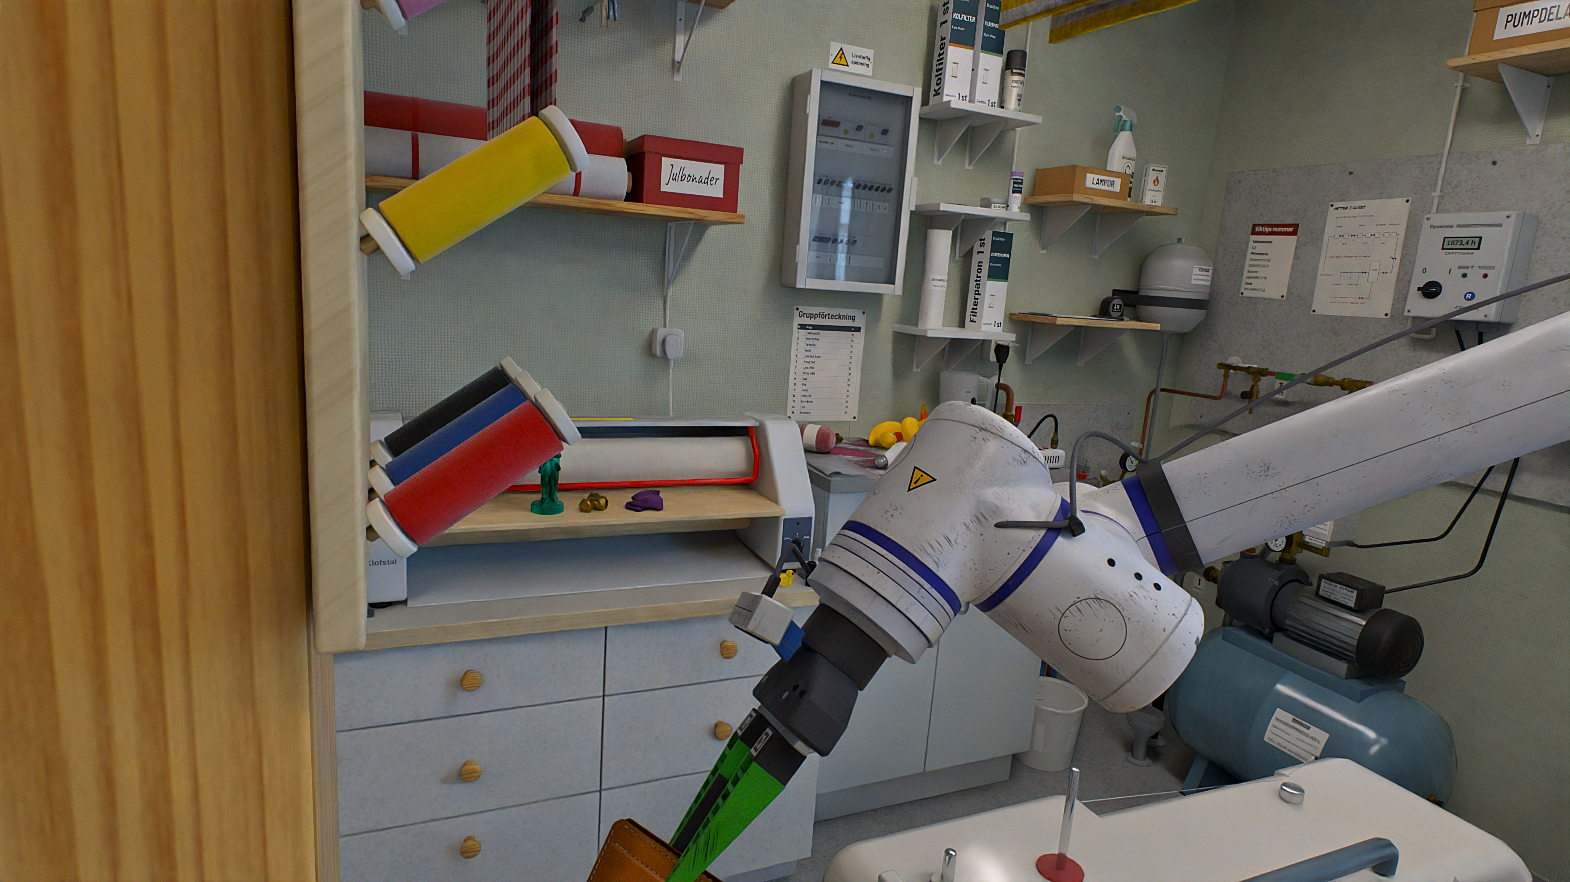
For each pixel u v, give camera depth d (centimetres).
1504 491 197.5
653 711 163.8
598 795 162.6
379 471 26.4
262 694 22.3
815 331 225.7
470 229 22.4
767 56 206.1
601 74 191.7
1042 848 42.6
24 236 18.5
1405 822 47.8
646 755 165.1
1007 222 242.7
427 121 166.6
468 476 23.2
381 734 143.7
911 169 216.9
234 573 21.4
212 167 19.6
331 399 19.5
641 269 204.1
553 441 24.0
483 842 155.1
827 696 53.4
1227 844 44.2
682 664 164.3
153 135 19.0
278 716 22.5
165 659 21.2
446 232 21.9
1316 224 238.8
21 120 18.1
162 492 20.5
